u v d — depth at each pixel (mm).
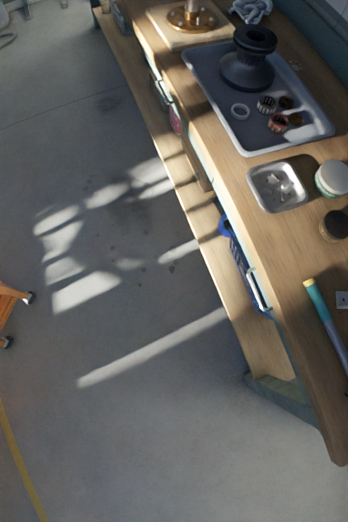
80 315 1496
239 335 1285
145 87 1602
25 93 1844
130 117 1781
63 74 1883
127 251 1576
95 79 1866
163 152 1492
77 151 1720
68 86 1852
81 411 1384
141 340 1471
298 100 743
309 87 764
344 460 537
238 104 720
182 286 1536
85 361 1443
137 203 1640
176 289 1532
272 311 762
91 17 2057
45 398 1394
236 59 704
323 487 1288
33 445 1334
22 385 1406
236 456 1338
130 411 1389
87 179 1674
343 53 714
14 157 1714
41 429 1356
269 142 706
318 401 569
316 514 1251
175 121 1419
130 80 1616
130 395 1408
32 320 1486
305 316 611
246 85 722
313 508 1260
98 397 1403
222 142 708
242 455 1339
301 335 602
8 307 1297
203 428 1373
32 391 1401
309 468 1316
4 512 1234
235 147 705
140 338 1473
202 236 1388
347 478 1296
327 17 714
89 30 2010
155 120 1542
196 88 750
